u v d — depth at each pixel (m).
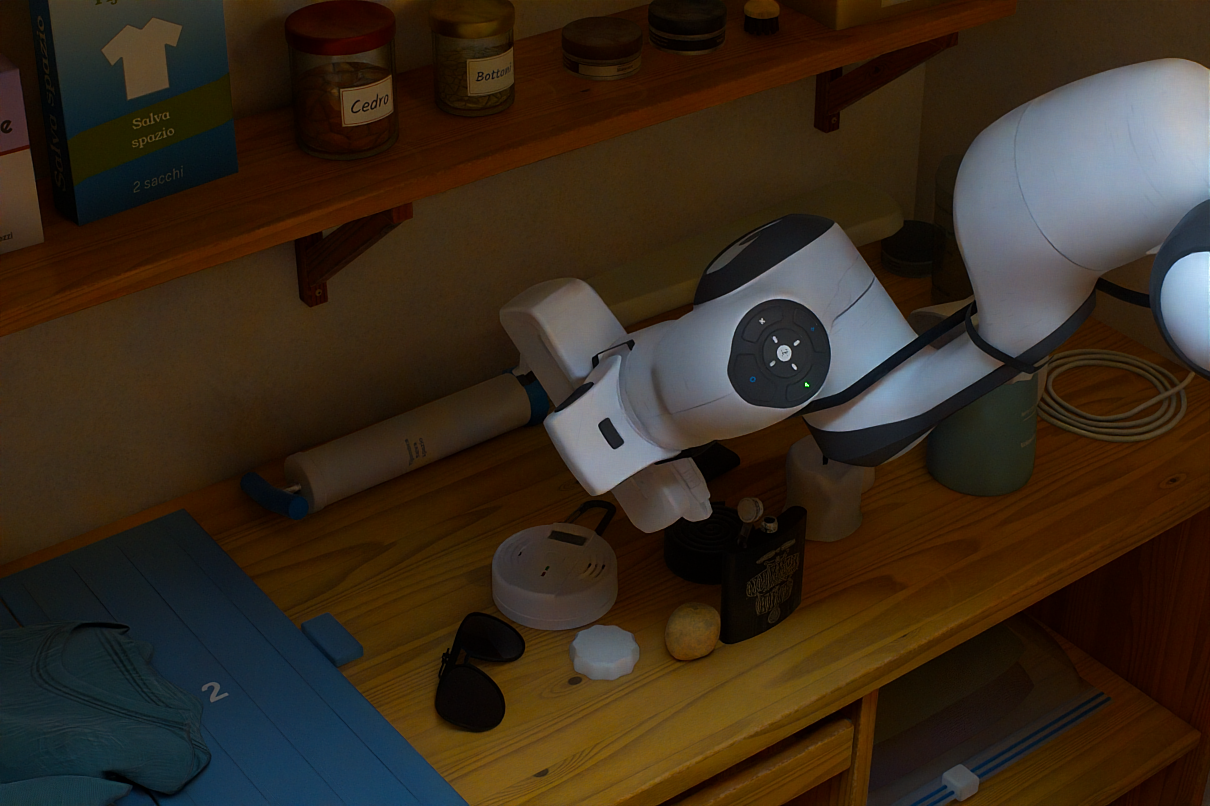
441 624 1.746
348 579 1.799
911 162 2.344
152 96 1.589
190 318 1.832
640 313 2.004
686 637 1.675
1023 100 2.175
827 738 1.724
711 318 1.291
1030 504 1.893
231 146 1.660
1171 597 2.198
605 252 2.111
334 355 1.954
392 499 1.903
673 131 2.094
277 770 1.582
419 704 1.657
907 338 1.361
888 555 1.827
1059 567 1.811
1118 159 1.087
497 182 1.982
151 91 1.587
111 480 1.857
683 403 1.308
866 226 2.135
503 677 1.686
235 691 1.662
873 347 1.342
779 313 1.272
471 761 1.599
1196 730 2.225
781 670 1.693
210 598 1.767
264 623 1.738
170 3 1.563
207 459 1.915
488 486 1.921
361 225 1.738
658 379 1.324
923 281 2.255
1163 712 2.252
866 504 1.894
